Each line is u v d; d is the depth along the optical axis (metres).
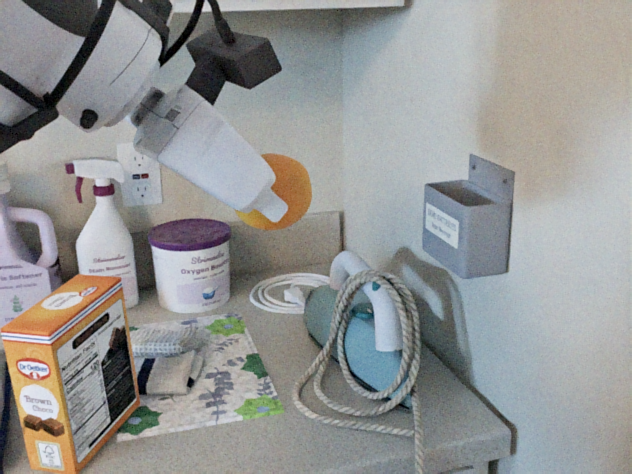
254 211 0.604
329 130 1.396
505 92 0.863
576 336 0.788
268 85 1.334
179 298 1.239
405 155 1.148
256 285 1.342
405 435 0.902
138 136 0.578
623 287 0.709
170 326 1.194
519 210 0.864
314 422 0.937
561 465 0.842
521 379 0.902
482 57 0.902
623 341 0.718
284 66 1.332
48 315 0.818
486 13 0.882
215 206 1.374
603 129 0.710
